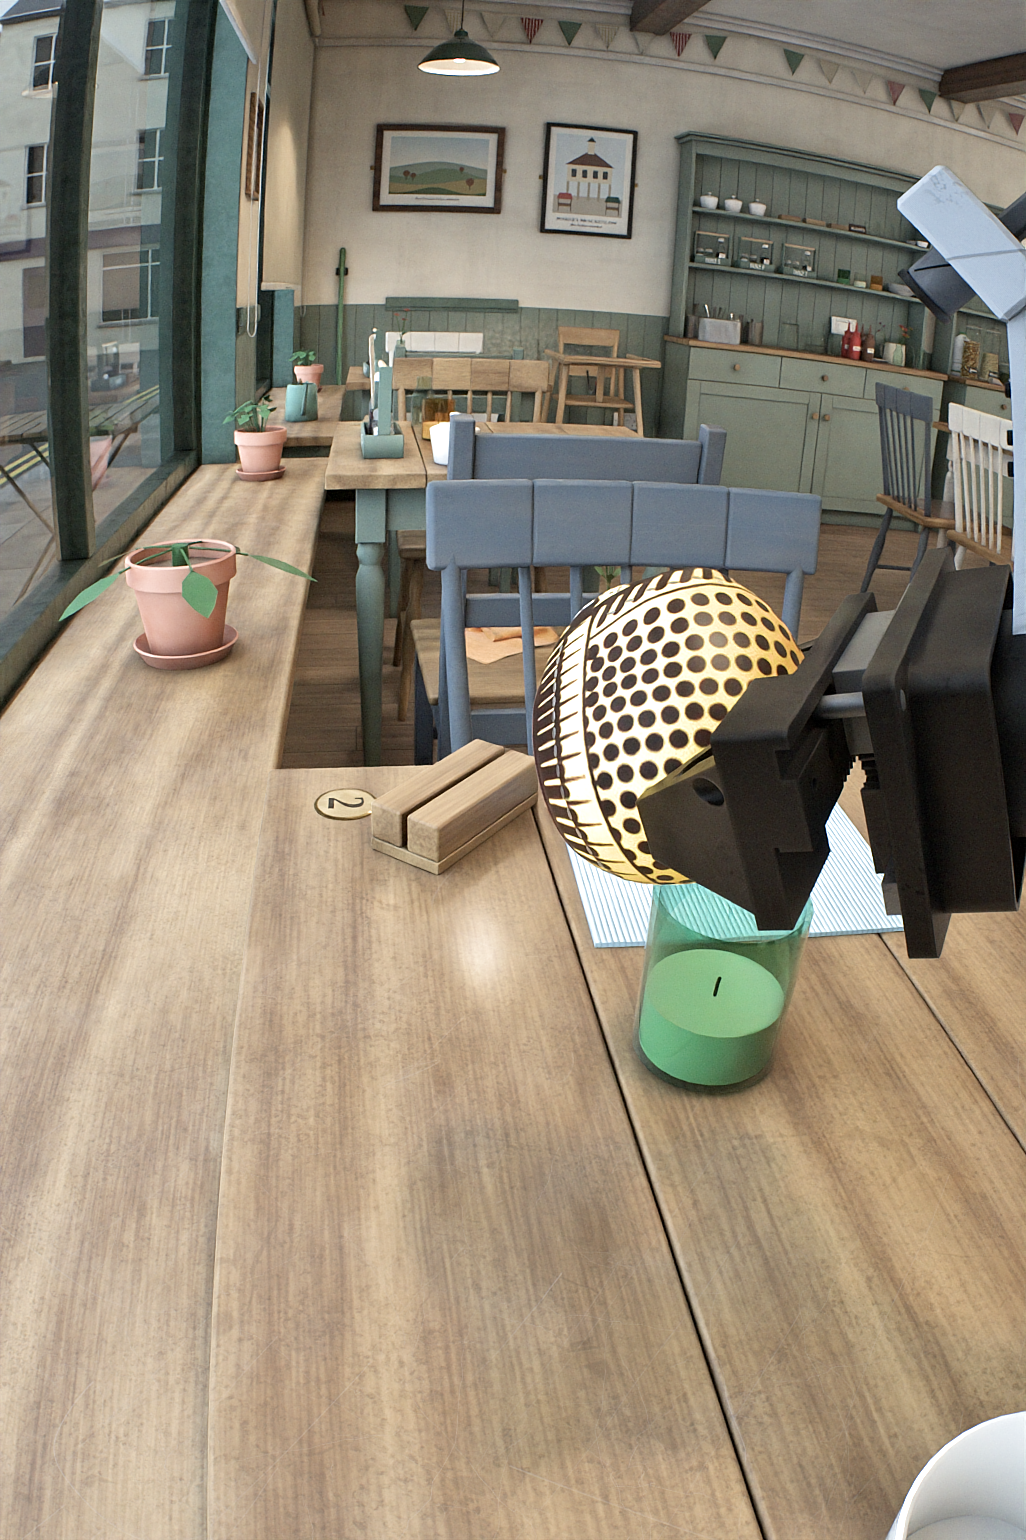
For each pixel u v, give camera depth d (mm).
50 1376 387
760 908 207
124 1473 348
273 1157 386
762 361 4553
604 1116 421
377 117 4073
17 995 638
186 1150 537
